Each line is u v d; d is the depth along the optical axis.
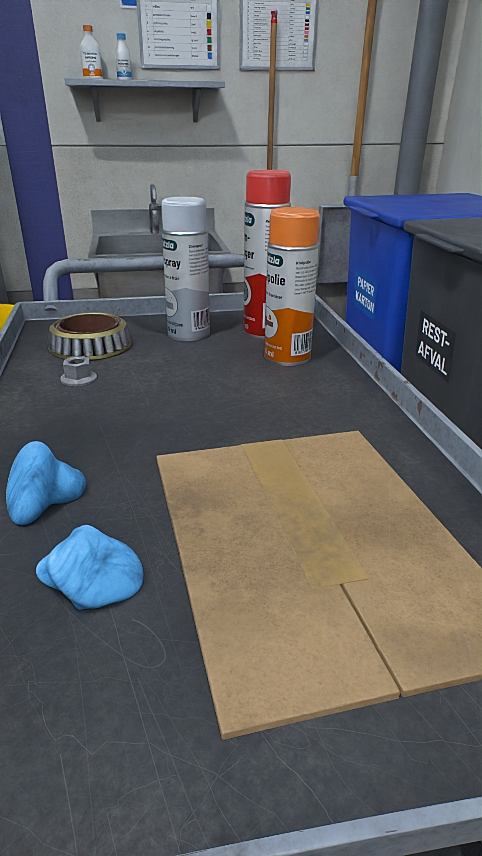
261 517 0.487
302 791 0.299
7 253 2.564
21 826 0.285
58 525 0.486
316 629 0.382
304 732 0.326
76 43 2.252
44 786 0.301
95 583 0.398
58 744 0.320
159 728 0.328
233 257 1.037
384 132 2.600
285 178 0.787
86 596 0.392
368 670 0.355
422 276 1.619
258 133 2.511
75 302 0.961
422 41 2.347
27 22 2.196
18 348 0.845
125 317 0.975
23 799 0.295
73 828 0.284
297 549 0.451
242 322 0.955
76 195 2.501
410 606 0.401
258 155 2.552
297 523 0.479
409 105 2.466
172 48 2.309
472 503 0.516
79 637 0.383
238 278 2.798
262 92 2.440
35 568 0.441
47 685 0.352
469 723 0.332
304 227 0.708
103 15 2.226
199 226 0.807
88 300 0.964
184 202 0.785
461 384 1.481
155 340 0.879
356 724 0.330
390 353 1.936
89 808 0.291
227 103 2.436
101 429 0.632
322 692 0.342
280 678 0.350
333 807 0.292
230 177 2.575
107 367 0.785
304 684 0.346
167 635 0.385
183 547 0.453
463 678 0.352
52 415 0.661
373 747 0.319
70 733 0.325
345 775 0.306
